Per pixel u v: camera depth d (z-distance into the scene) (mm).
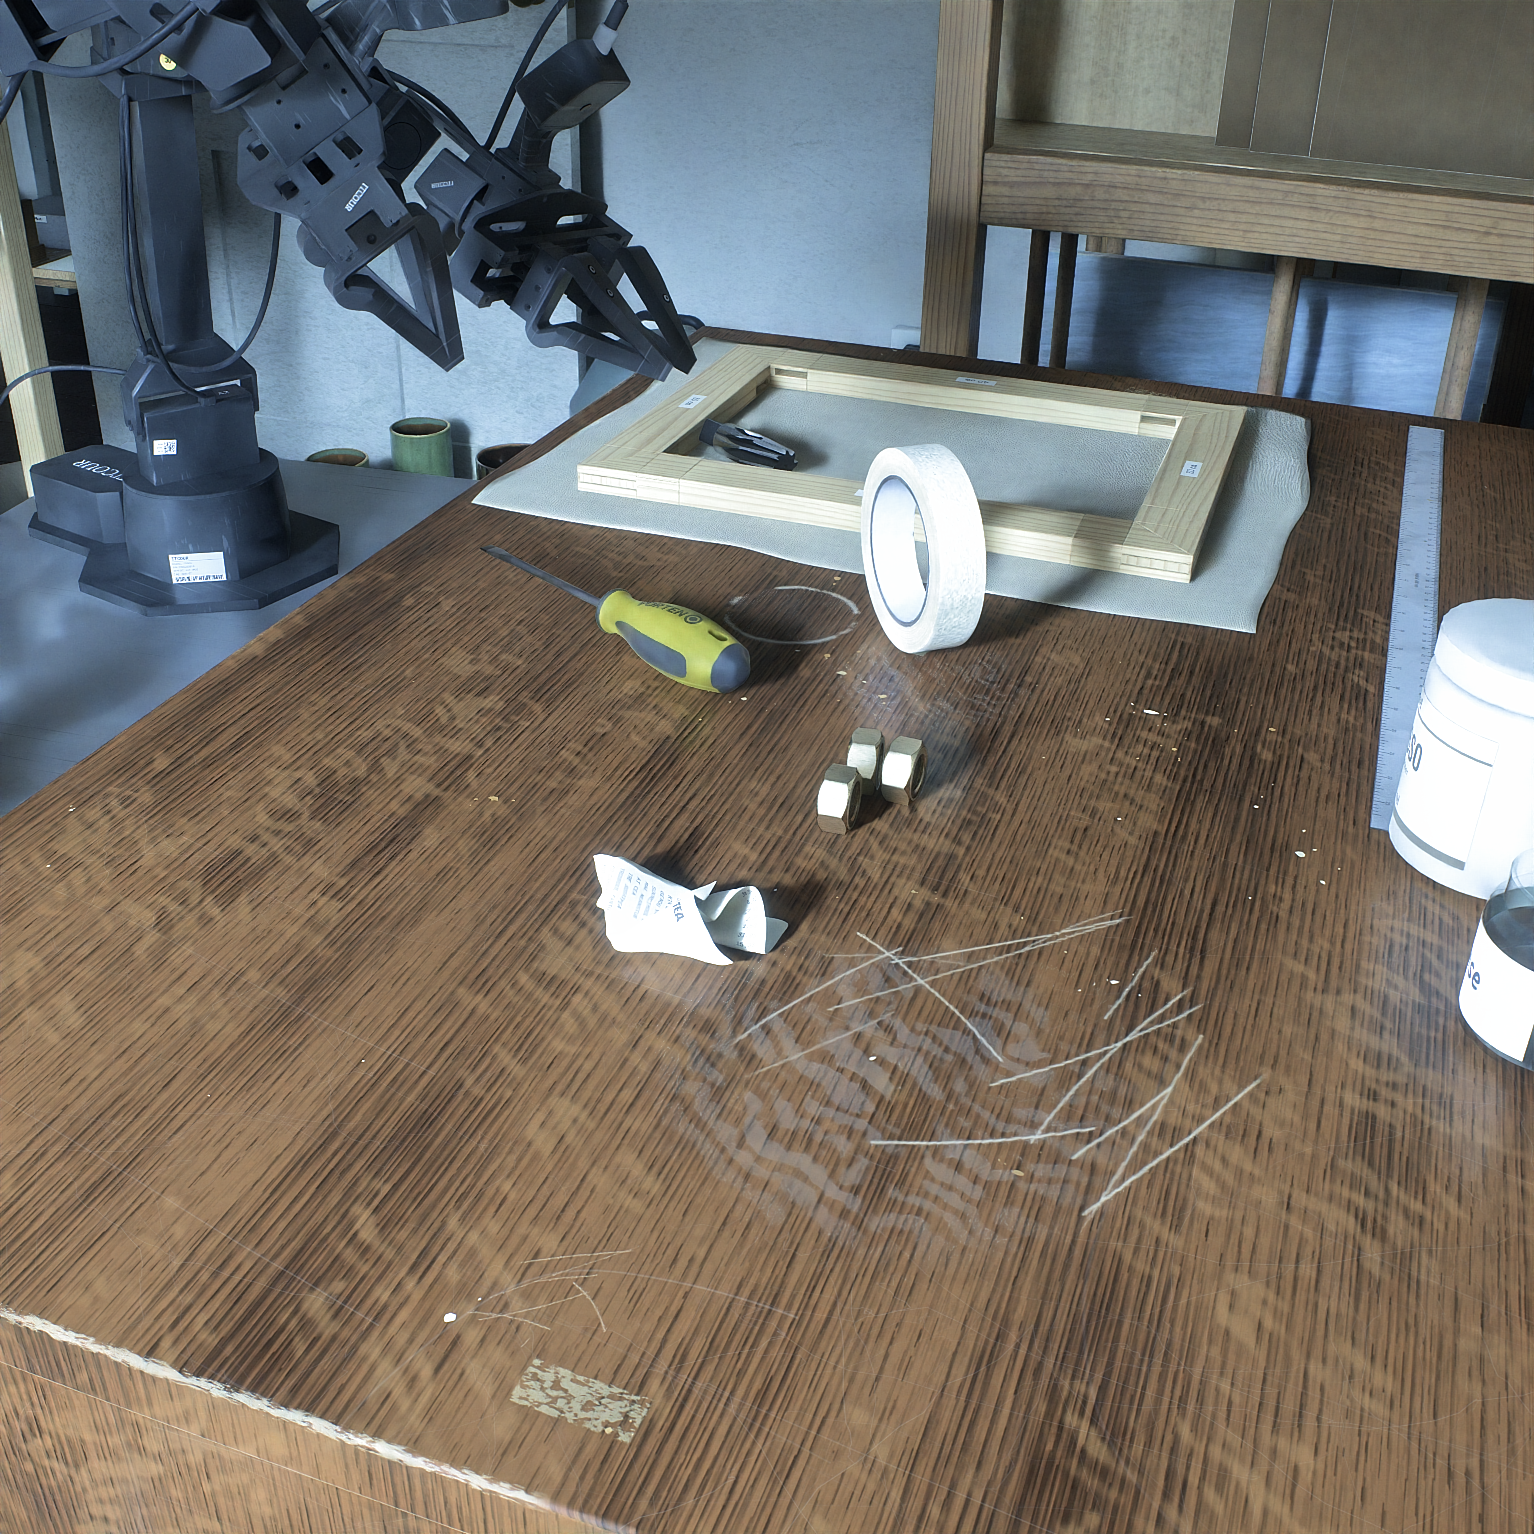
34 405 2343
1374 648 954
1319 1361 519
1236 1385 511
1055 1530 468
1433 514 1130
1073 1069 638
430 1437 491
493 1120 609
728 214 3026
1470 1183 587
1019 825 786
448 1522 493
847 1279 547
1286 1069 639
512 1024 656
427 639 944
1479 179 1374
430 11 688
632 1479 480
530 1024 656
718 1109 616
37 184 4713
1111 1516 472
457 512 1105
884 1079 632
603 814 789
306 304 3238
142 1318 527
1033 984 683
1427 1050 650
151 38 641
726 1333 527
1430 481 1184
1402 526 1110
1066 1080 633
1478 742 707
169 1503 575
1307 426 1280
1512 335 2126
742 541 1064
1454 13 1352
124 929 704
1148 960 698
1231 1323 533
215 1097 616
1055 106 1543
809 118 2897
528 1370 513
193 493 1330
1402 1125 613
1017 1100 623
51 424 2381
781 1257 555
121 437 3580
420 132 955
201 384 1332
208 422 1349
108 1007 660
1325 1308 538
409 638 944
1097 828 785
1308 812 800
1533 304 2100
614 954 696
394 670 911
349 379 3284
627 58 2955
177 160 1239
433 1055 639
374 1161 590
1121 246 2083
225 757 828
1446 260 1333
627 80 910
